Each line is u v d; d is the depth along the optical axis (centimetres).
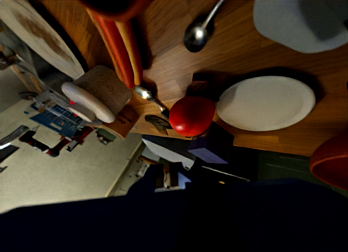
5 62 36.5
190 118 14.9
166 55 15.2
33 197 194.7
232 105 16.5
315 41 8.5
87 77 20.4
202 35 11.4
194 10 10.3
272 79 11.5
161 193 6.5
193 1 9.9
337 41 8.1
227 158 20.8
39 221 5.3
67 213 5.6
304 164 92.4
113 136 269.7
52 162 212.1
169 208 5.5
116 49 13.9
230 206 5.4
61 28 19.8
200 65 14.3
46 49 27.2
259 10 8.5
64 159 224.9
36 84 68.9
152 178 9.7
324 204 5.2
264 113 15.3
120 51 14.3
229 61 12.5
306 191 6.0
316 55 9.3
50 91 66.1
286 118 14.5
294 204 5.3
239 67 12.6
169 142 83.9
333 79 10.1
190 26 10.9
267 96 13.2
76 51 23.4
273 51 10.3
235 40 10.8
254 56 11.2
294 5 7.6
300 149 18.6
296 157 98.3
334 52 8.8
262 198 5.7
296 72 10.8
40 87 72.9
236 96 15.0
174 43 13.5
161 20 12.1
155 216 5.2
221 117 19.4
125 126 32.8
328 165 14.6
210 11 9.0
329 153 11.0
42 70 50.0
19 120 183.0
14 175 179.7
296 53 9.7
